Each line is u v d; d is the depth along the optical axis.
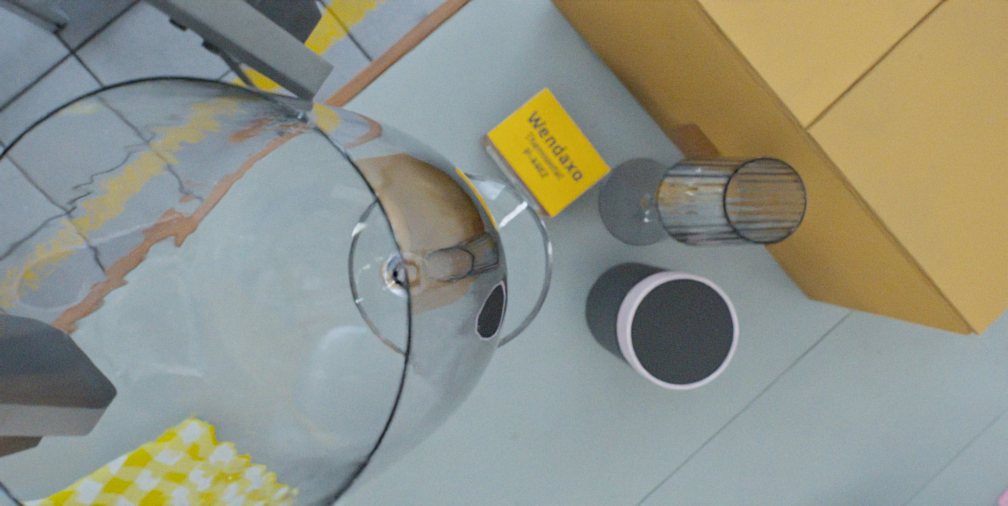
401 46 0.637
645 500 0.675
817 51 0.469
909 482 0.704
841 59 0.471
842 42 0.471
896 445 0.701
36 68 1.500
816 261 0.606
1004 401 0.712
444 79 0.643
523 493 0.663
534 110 0.602
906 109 0.477
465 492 0.657
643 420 0.673
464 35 0.643
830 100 0.471
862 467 0.698
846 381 0.693
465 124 0.646
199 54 1.534
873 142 0.476
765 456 0.687
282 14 0.117
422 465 0.652
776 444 0.688
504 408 0.658
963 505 0.711
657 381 0.549
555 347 0.661
